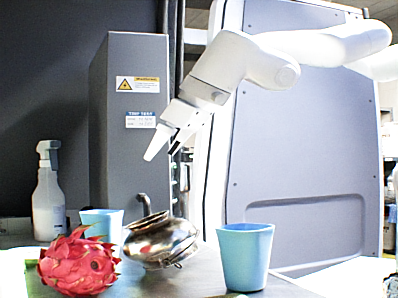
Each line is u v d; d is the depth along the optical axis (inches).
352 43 28.81
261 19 61.38
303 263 61.82
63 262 18.64
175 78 52.22
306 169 62.47
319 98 64.34
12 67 46.12
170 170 36.35
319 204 63.52
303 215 62.26
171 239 24.14
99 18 48.83
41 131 47.83
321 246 63.27
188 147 220.87
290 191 61.14
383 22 171.78
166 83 36.68
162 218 25.47
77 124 49.12
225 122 58.39
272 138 60.54
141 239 24.36
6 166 46.81
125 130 35.29
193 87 25.22
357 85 67.69
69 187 49.36
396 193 32.52
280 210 60.76
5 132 46.49
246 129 59.02
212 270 25.47
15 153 47.05
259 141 59.69
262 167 59.60
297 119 62.44
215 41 24.99
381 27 30.21
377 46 30.17
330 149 64.48
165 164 36.18
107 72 35.12
